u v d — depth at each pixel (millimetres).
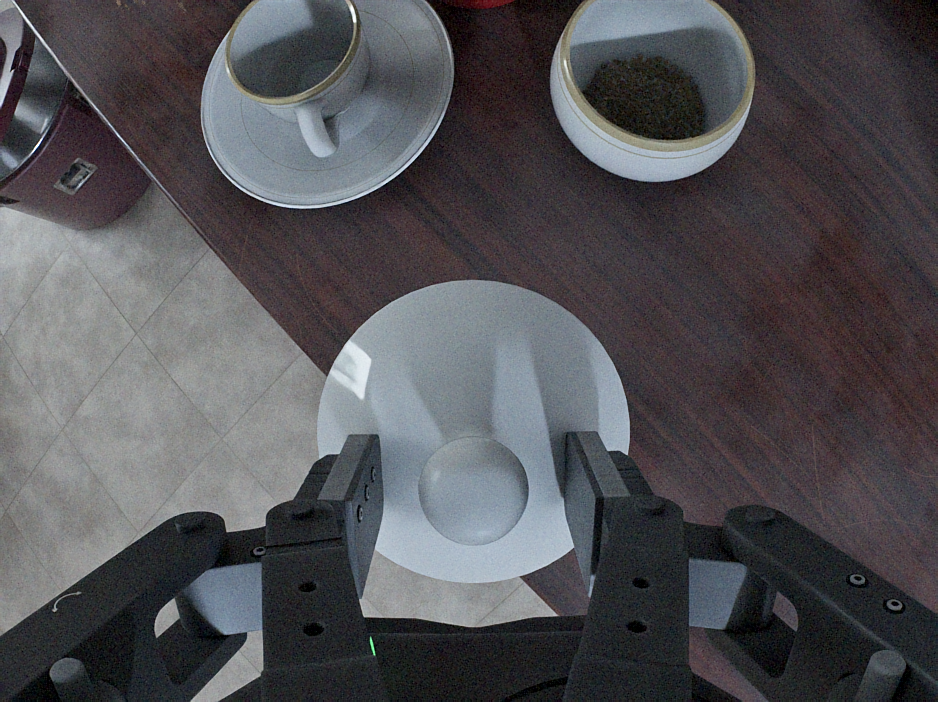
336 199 298
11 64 734
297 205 299
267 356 1219
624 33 281
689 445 292
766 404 288
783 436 286
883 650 63
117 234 1274
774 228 290
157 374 1249
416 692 66
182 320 1245
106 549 1253
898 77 282
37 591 1278
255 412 1218
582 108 242
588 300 300
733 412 290
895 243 281
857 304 283
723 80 271
